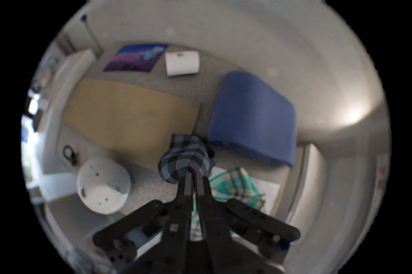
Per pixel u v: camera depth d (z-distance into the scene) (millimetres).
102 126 205
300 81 255
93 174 105
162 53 274
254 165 293
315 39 80
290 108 285
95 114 201
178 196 71
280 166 316
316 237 340
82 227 276
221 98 251
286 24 99
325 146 512
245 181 249
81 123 182
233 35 211
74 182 702
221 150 277
